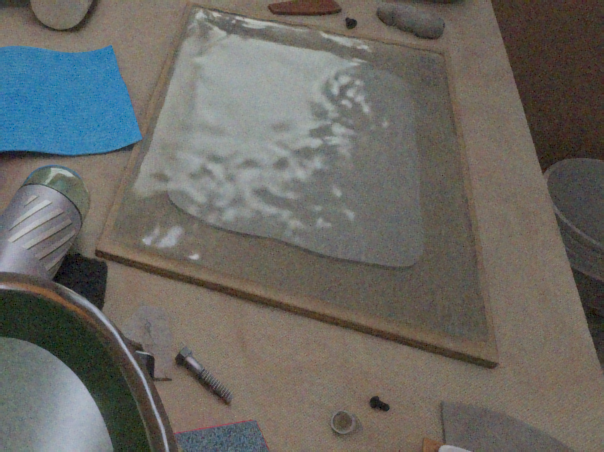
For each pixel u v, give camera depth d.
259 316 0.543
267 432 0.474
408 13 0.840
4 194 0.636
